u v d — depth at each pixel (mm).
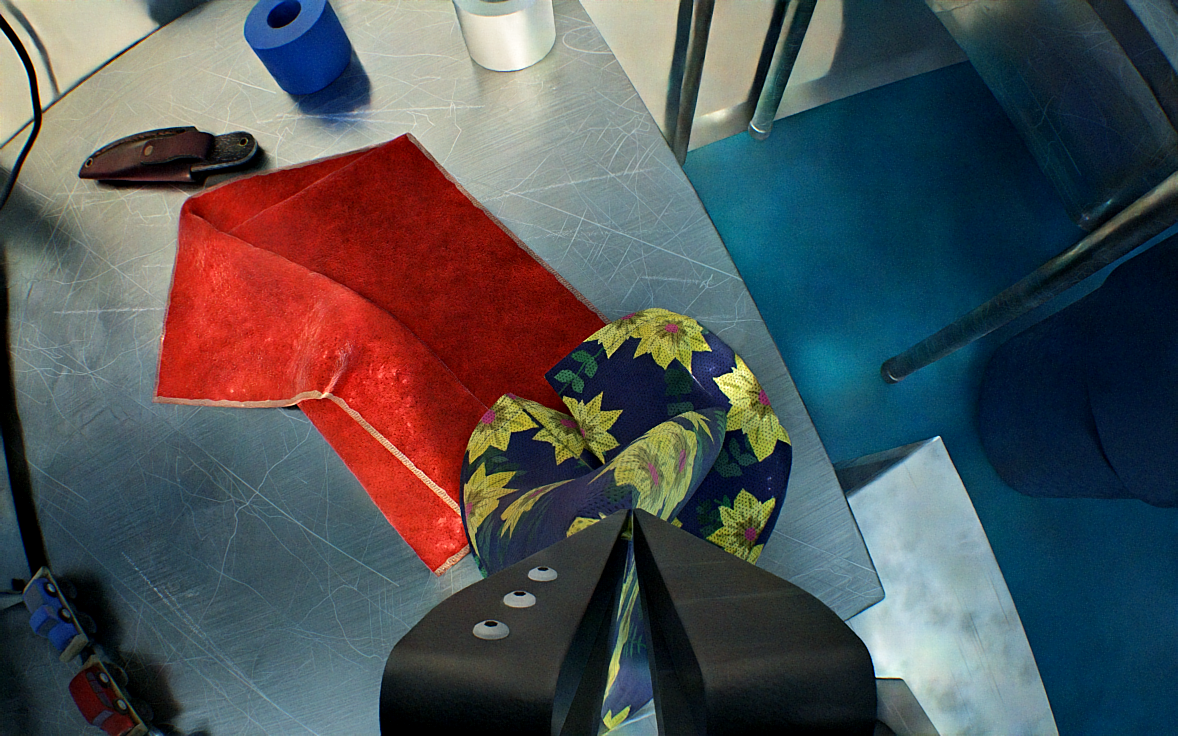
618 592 127
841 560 361
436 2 458
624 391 365
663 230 408
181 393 404
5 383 421
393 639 367
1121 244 471
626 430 355
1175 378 532
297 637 370
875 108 1234
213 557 383
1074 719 944
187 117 455
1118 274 700
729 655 69
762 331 391
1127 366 626
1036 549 1032
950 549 538
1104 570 1005
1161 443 575
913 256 1165
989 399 1039
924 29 1138
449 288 405
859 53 1161
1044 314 1123
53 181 458
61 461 403
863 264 1167
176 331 413
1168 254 574
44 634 334
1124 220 456
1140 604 977
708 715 63
